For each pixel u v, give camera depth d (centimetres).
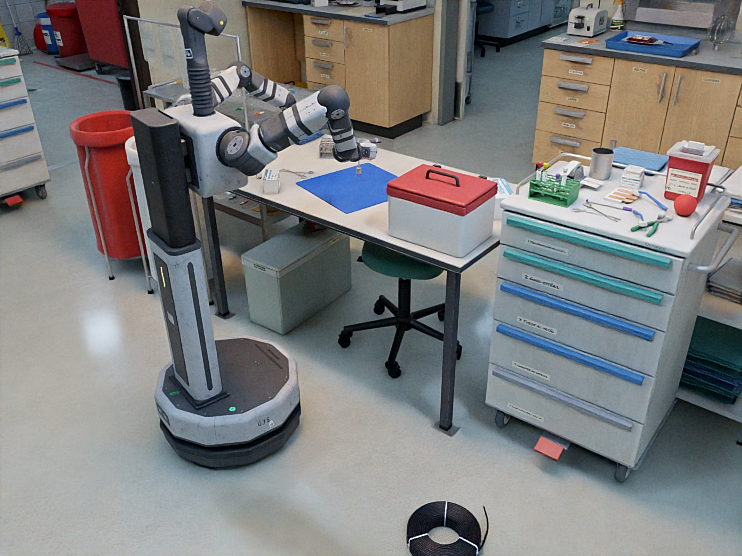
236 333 325.1
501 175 484.2
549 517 231.1
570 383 231.6
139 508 237.2
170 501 239.5
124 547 223.7
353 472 249.5
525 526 228.1
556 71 436.6
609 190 224.9
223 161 207.8
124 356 311.2
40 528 230.7
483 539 224.0
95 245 403.6
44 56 814.7
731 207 229.4
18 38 813.0
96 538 226.9
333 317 335.3
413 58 538.3
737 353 255.6
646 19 435.0
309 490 242.7
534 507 234.8
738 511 232.2
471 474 247.8
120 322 334.6
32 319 338.1
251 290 322.4
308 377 296.3
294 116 193.1
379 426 269.7
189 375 239.7
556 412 240.4
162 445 262.8
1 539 227.3
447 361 250.6
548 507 234.7
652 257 194.0
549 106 448.9
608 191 224.2
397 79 531.0
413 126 568.7
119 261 386.7
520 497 238.5
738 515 230.8
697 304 234.5
